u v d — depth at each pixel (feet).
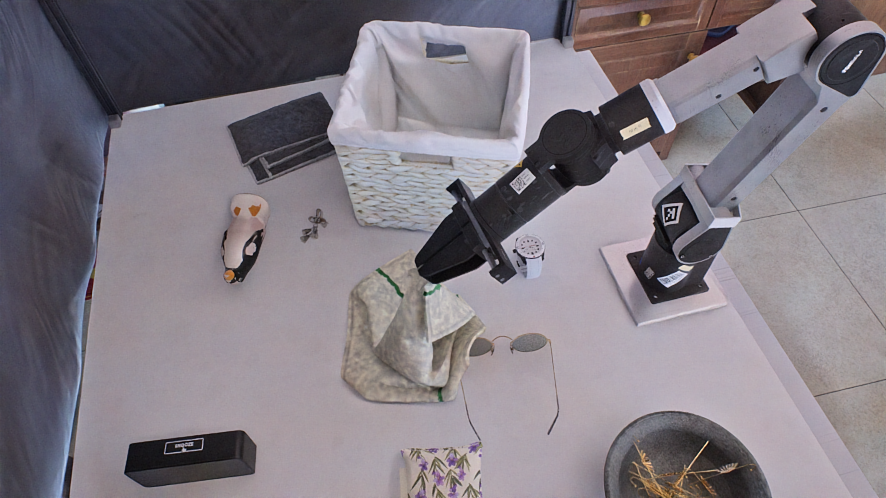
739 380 2.617
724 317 2.802
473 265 2.215
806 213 6.624
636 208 3.201
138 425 2.556
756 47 1.829
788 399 2.562
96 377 2.690
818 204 6.696
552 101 3.719
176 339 2.795
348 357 2.705
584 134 1.981
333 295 2.919
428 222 3.069
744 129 2.252
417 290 2.322
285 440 2.505
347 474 2.418
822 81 1.823
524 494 2.358
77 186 3.091
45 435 2.358
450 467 2.340
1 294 2.254
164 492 2.391
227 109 3.740
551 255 3.032
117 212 3.262
